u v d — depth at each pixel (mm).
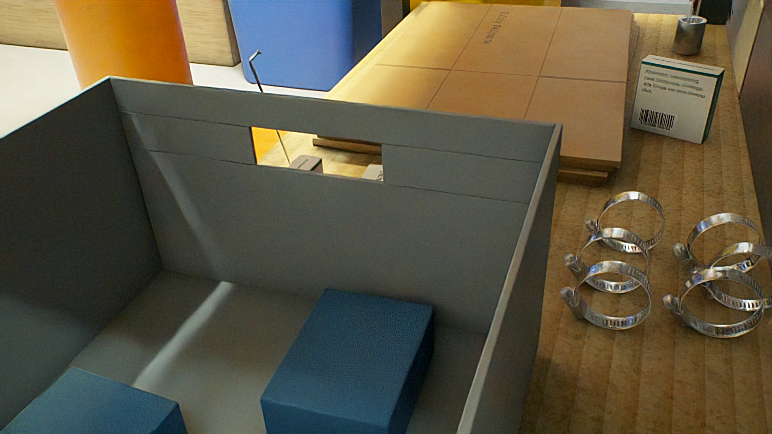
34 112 1382
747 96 992
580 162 629
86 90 435
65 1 854
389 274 463
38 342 429
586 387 432
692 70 666
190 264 526
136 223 501
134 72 901
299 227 467
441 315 467
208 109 438
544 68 813
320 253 474
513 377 310
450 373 435
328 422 365
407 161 409
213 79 1497
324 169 685
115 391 367
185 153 465
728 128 722
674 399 422
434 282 453
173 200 494
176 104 445
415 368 398
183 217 500
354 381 379
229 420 411
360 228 449
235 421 410
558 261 542
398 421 373
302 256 481
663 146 695
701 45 931
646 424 407
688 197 613
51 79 1534
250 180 459
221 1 1471
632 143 704
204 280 526
